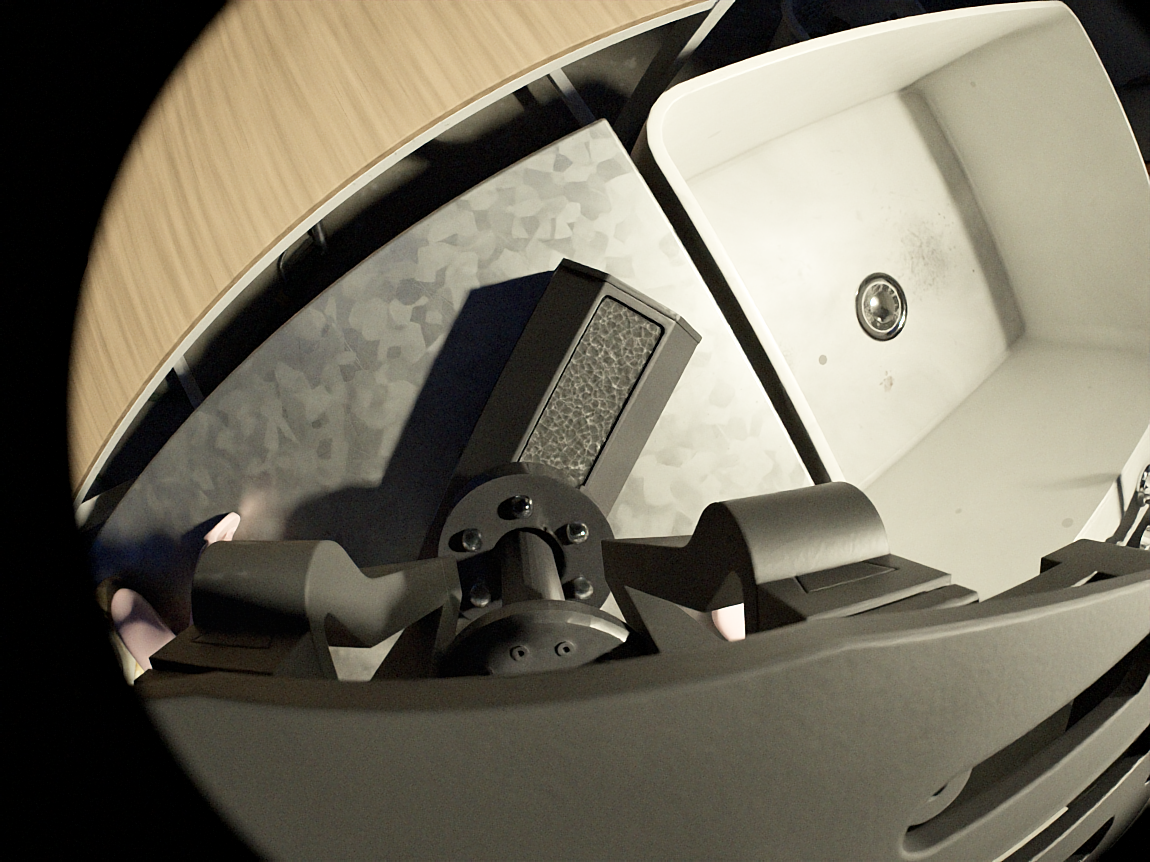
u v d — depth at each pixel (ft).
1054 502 1.573
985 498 1.811
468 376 0.825
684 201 0.889
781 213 2.027
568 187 0.830
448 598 0.359
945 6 4.252
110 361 0.890
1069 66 1.399
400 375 0.791
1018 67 1.623
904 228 2.208
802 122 1.866
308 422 0.750
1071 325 2.231
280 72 0.959
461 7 1.094
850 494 0.232
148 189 0.862
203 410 0.678
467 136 3.241
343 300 0.745
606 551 0.417
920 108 2.170
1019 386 2.232
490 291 0.818
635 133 3.582
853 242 2.137
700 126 1.161
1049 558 0.183
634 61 3.489
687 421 0.941
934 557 1.729
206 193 0.951
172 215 0.917
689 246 0.993
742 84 0.963
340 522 0.785
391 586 0.251
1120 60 2.187
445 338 0.806
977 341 2.418
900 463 2.296
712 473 0.968
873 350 2.228
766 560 0.204
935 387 2.361
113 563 0.608
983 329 2.423
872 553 0.216
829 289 2.129
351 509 0.789
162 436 2.740
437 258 0.785
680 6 1.290
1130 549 0.165
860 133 2.088
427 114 1.131
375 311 0.765
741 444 0.977
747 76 0.920
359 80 1.050
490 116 3.264
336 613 0.181
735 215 1.974
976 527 1.723
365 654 0.818
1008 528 1.623
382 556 0.814
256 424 0.718
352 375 0.766
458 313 0.807
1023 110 1.759
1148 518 1.792
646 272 0.887
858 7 3.649
